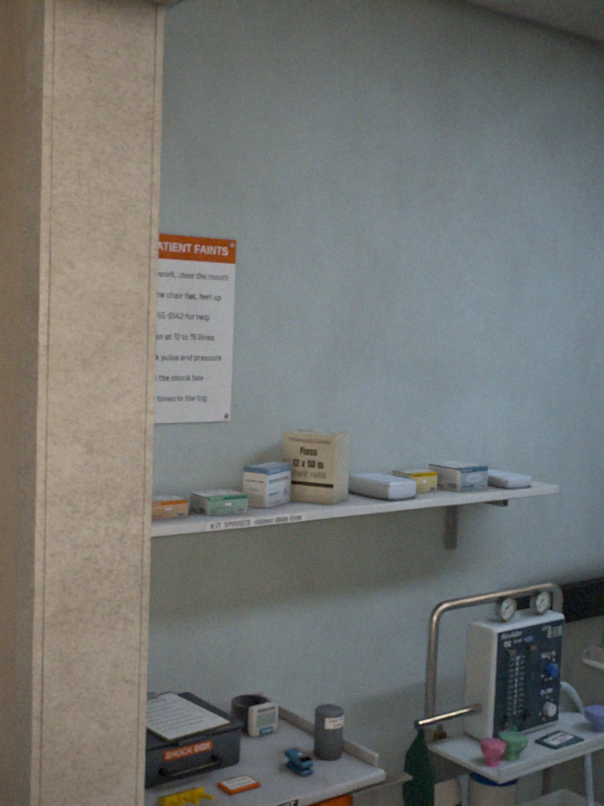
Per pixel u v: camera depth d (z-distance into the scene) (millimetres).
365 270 2739
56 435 1486
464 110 2902
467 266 2960
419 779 2546
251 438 2569
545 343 3186
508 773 2478
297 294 2615
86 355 1503
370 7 2675
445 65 2846
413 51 2773
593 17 2958
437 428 2944
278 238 2566
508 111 3005
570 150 3179
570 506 3323
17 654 1538
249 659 2622
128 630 1582
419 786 2546
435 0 2804
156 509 2228
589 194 3249
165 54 2341
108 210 1504
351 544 2790
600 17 2955
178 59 2362
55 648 1513
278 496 2449
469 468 2756
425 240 2856
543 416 3209
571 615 3302
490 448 3080
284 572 2664
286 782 2130
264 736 2360
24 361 1499
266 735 2366
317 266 2645
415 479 2690
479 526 3080
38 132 1447
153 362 1569
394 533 2880
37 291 1459
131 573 1577
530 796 3326
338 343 2706
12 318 1566
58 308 1472
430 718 2557
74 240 1477
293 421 2641
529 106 3056
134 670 1594
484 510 3087
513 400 3122
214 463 2511
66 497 1503
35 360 1469
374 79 2703
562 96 3137
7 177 1570
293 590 2687
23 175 1525
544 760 2554
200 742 2142
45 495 1486
